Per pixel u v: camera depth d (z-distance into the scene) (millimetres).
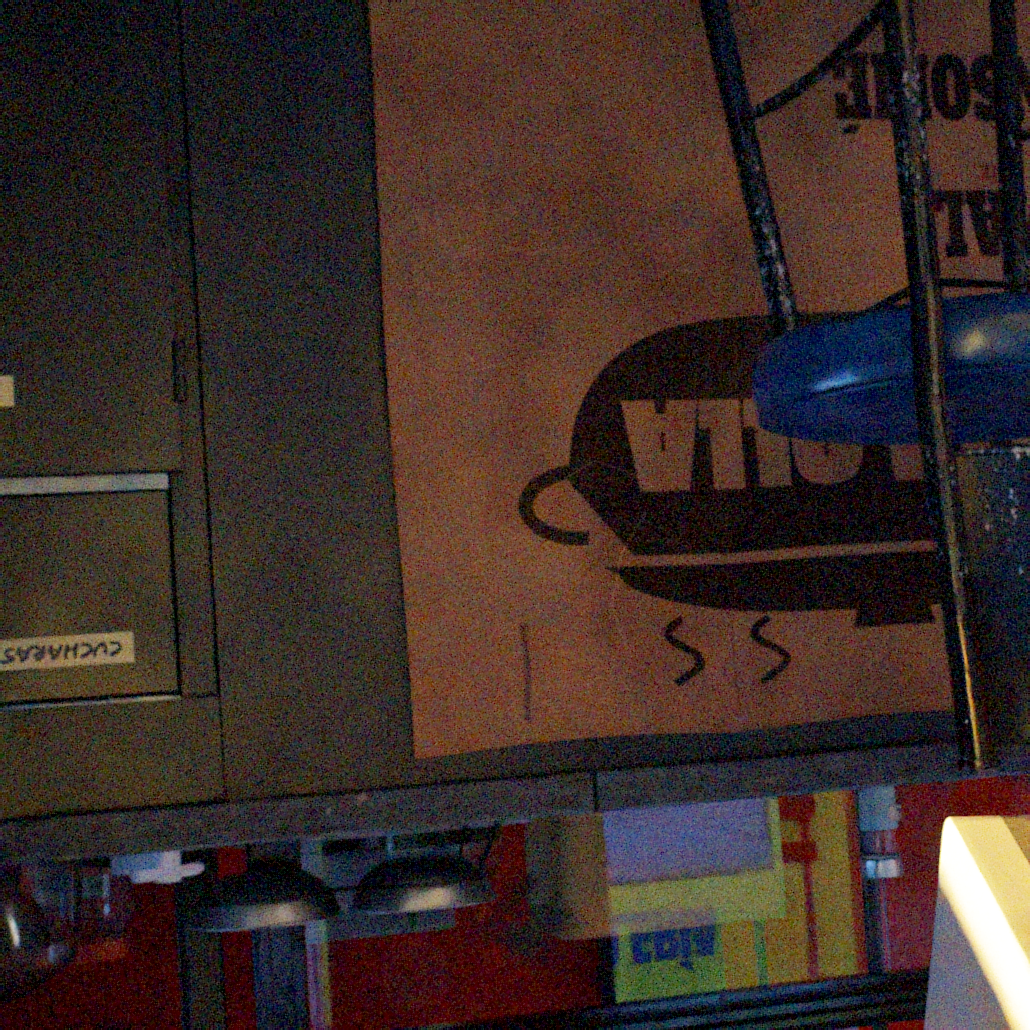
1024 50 1883
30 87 1612
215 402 1653
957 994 118
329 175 1695
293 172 1686
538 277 1733
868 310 1431
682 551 1755
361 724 1669
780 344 1488
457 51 1723
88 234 1618
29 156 1608
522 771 1707
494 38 1735
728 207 1791
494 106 1731
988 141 1868
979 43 1869
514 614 1706
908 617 1813
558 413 1729
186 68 1666
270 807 1613
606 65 1767
